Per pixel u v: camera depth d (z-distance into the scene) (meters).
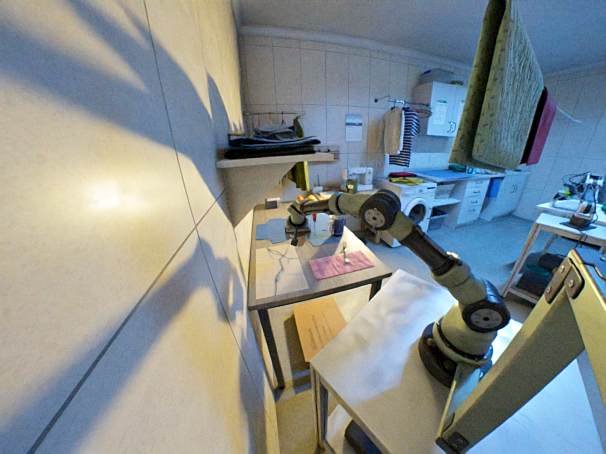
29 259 0.075
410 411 0.339
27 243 0.075
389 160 2.447
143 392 0.129
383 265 0.843
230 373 0.341
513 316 1.276
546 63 2.118
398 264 2.033
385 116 2.190
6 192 0.069
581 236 0.974
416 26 1.618
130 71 0.162
